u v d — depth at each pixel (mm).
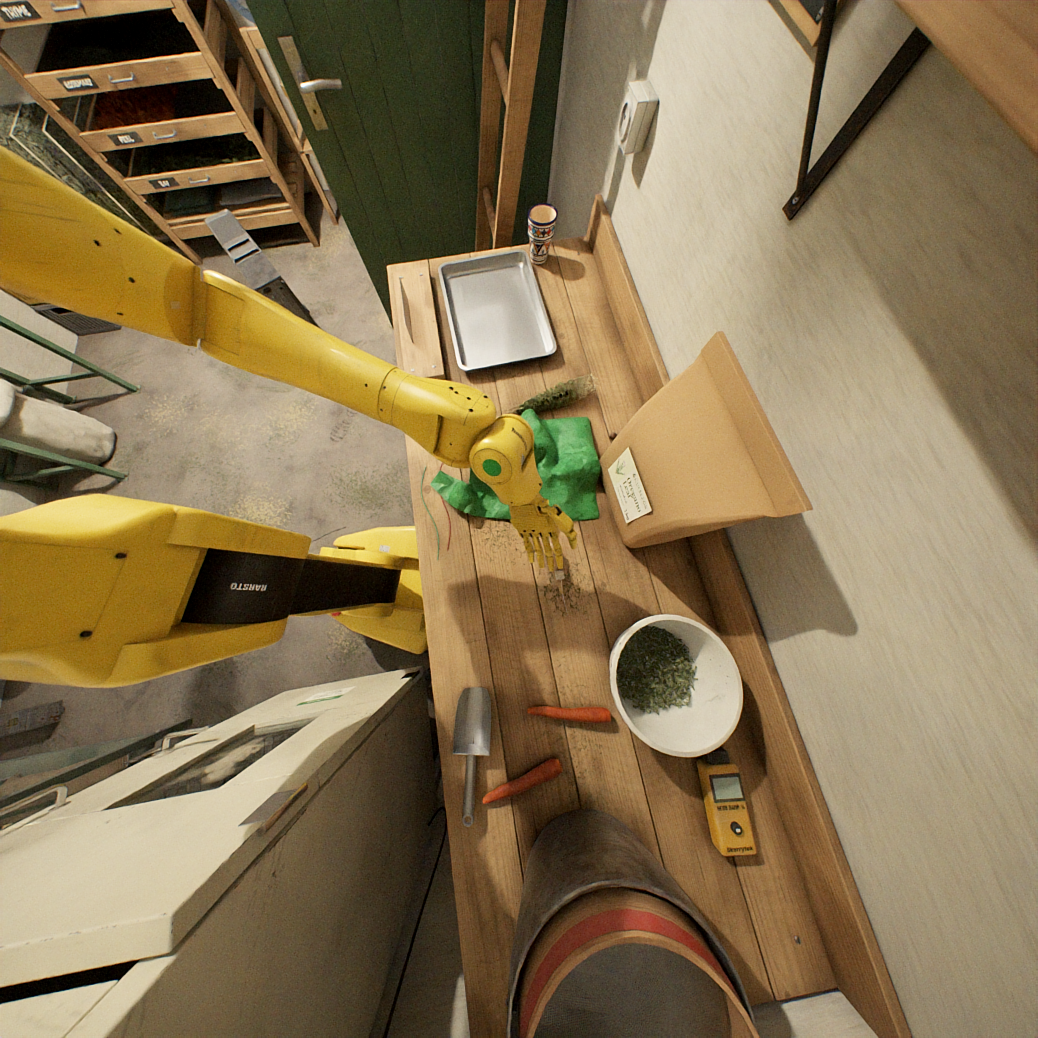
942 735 303
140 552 268
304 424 1681
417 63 785
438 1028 499
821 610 400
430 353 719
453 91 841
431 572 616
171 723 1327
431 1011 521
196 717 1331
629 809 512
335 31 719
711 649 502
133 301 239
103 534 243
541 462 636
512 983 339
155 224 1936
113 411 1724
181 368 1788
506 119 641
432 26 739
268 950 351
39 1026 234
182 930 277
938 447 272
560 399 672
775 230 374
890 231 277
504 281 796
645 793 522
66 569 222
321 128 853
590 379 722
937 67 237
